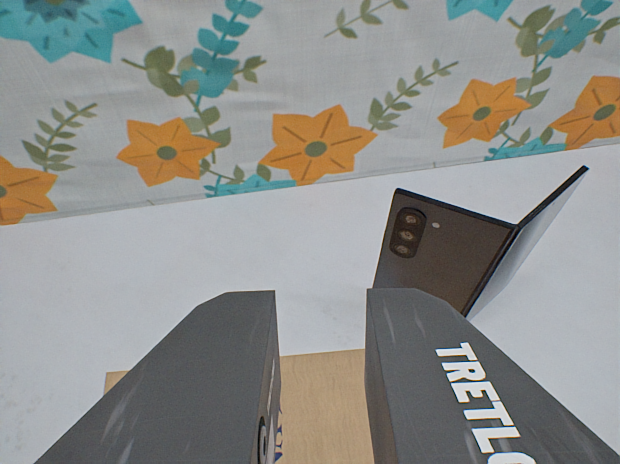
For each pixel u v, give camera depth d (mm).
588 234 461
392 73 397
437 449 63
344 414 367
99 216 475
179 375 77
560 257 447
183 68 361
